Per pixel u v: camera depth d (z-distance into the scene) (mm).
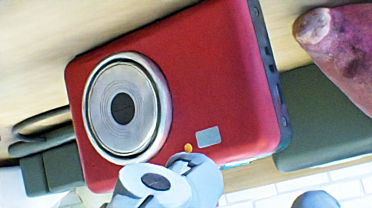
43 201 605
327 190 2163
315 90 424
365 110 274
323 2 261
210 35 211
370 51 255
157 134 221
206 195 160
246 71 203
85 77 248
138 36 231
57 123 435
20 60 242
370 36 256
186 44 217
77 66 251
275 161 436
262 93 201
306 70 427
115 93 234
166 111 219
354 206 2120
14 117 370
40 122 412
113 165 240
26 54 236
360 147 411
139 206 136
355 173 2122
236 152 206
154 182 147
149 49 227
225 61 207
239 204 2307
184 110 218
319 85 422
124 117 233
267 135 199
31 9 186
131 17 219
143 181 145
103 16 210
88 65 247
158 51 225
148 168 153
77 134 252
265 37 210
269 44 211
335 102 417
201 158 169
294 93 430
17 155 457
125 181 144
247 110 203
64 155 440
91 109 241
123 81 231
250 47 203
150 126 223
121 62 231
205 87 213
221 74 208
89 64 246
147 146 227
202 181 160
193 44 215
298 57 389
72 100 253
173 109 221
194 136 216
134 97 228
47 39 222
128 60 234
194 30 215
